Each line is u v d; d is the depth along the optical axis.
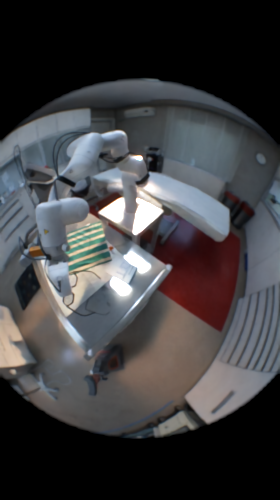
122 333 0.894
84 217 0.265
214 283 1.161
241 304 0.906
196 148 1.255
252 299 0.745
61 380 0.463
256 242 1.084
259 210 1.113
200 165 1.554
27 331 0.706
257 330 0.423
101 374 0.421
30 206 1.172
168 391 0.512
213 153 1.127
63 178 0.206
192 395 0.372
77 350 0.748
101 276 0.426
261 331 0.365
